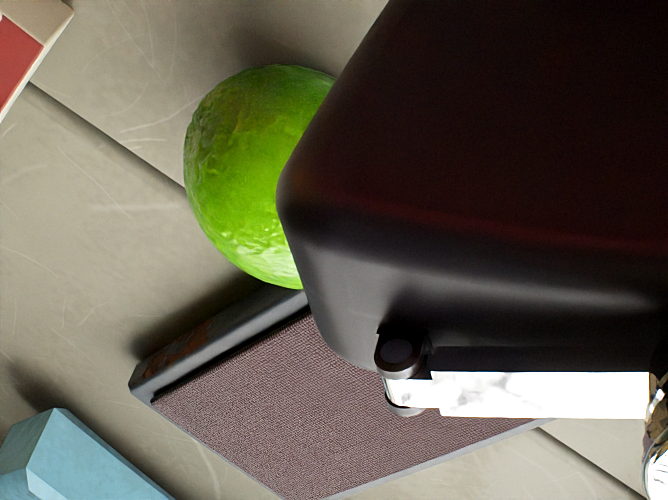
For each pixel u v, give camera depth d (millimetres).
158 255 220
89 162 203
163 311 235
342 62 171
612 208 81
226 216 154
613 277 77
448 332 86
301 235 84
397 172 85
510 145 88
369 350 91
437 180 85
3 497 258
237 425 239
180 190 207
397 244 81
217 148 152
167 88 184
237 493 293
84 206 214
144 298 233
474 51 100
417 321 86
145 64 181
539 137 89
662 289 76
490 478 256
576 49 100
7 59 169
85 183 208
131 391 245
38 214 220
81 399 275
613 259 77
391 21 104
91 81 187
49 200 215
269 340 211
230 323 217
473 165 86
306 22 166
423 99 94
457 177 85
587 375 79
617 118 90
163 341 244
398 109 92
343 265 84
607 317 80
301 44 170
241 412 235
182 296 229
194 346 226
